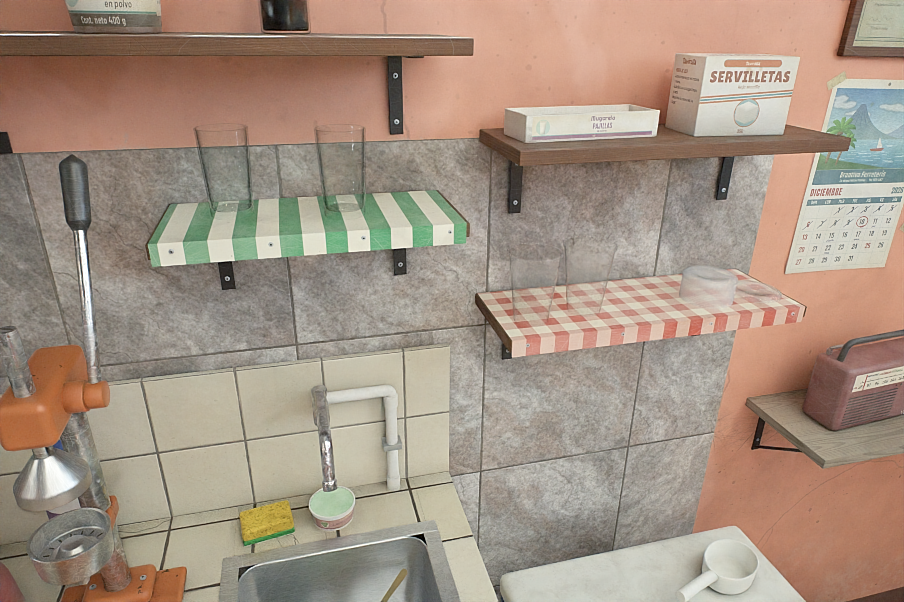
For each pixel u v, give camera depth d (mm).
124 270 994
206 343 1077
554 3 1002
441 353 1188
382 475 1267
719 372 1420
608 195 1166
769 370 1459
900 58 1212
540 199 1133
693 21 1074
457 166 1068
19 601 948
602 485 1467
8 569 960
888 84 1228
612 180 1155
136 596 962
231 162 971
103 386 775
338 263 1082
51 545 834
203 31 892
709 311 1103
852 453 1285
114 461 1102
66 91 877
